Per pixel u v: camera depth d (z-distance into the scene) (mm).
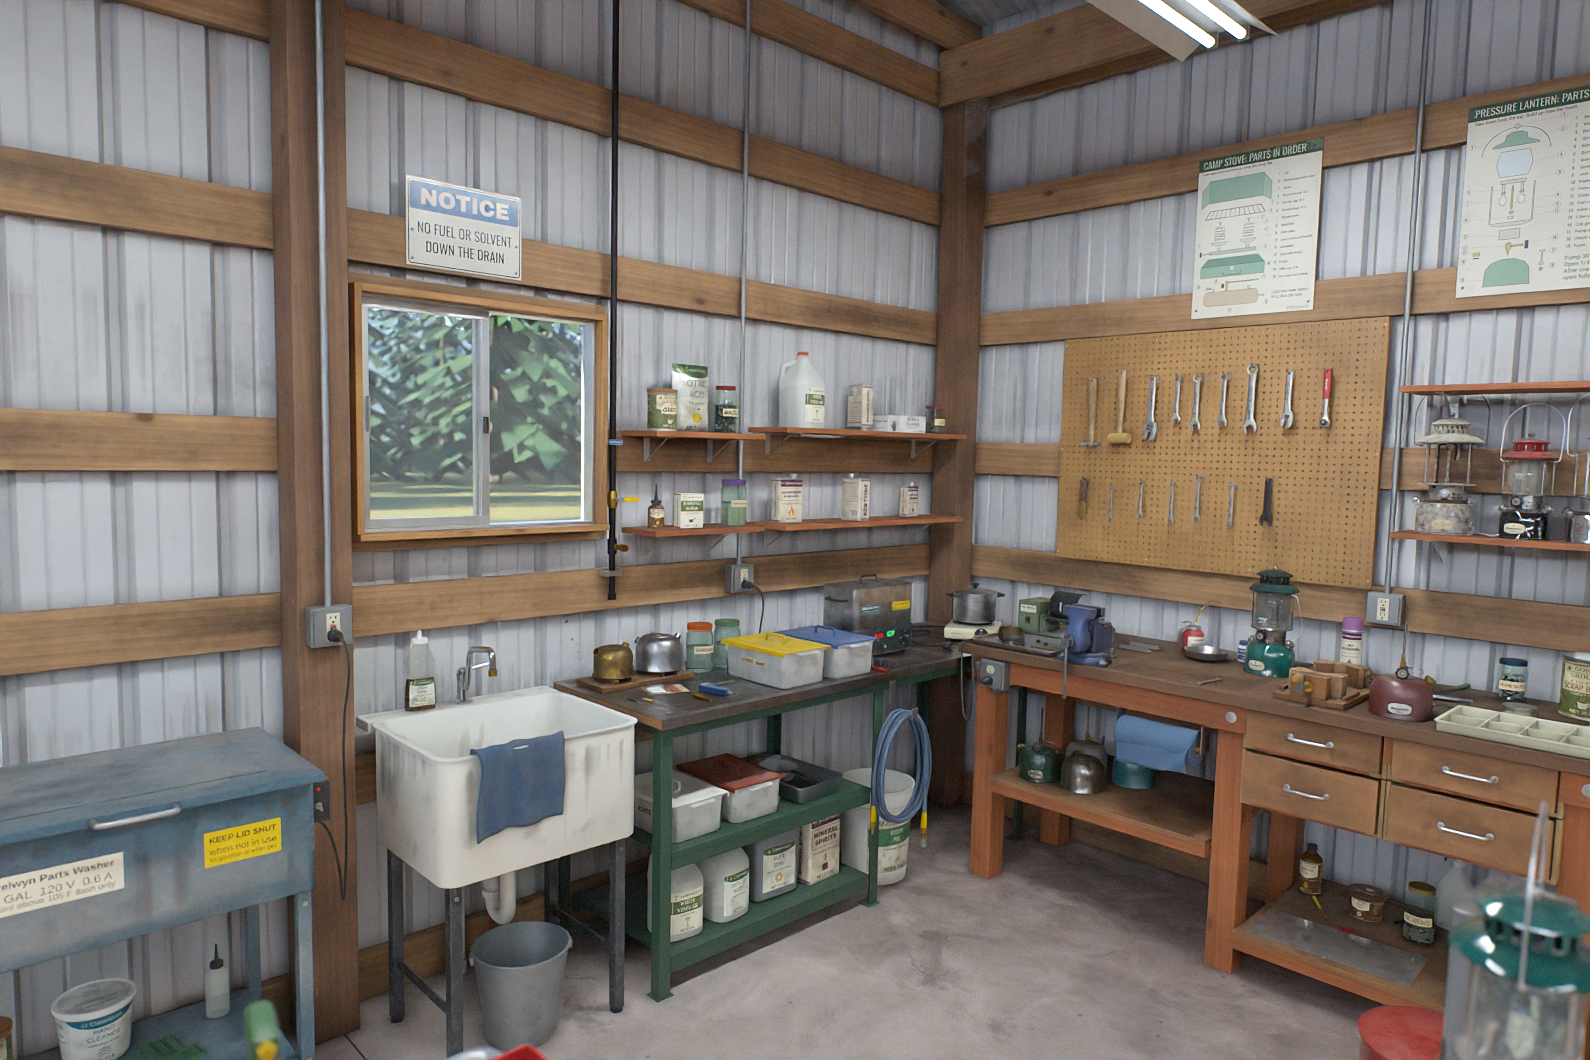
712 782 3219
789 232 3888
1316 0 3290
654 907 2938
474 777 2474
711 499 3718
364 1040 2710
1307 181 3478
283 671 2669
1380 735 2753
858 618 3668
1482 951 1101
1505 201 3069
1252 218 3618
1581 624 2979
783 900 3352
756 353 3832
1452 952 1323
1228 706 3095
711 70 3591
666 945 2946
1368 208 3390
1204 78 3763
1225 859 3160
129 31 2369
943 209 4448
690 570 3626
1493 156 3086
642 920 3186
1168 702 3236
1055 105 4221
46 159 2249
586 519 3314
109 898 1986
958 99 4318
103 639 2394
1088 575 4160
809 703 3291
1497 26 3096
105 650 2398
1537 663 3092
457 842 2456
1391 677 2825
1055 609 3884
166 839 2048
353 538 2748
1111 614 4134
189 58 2458
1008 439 4462
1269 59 3591
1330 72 3446
